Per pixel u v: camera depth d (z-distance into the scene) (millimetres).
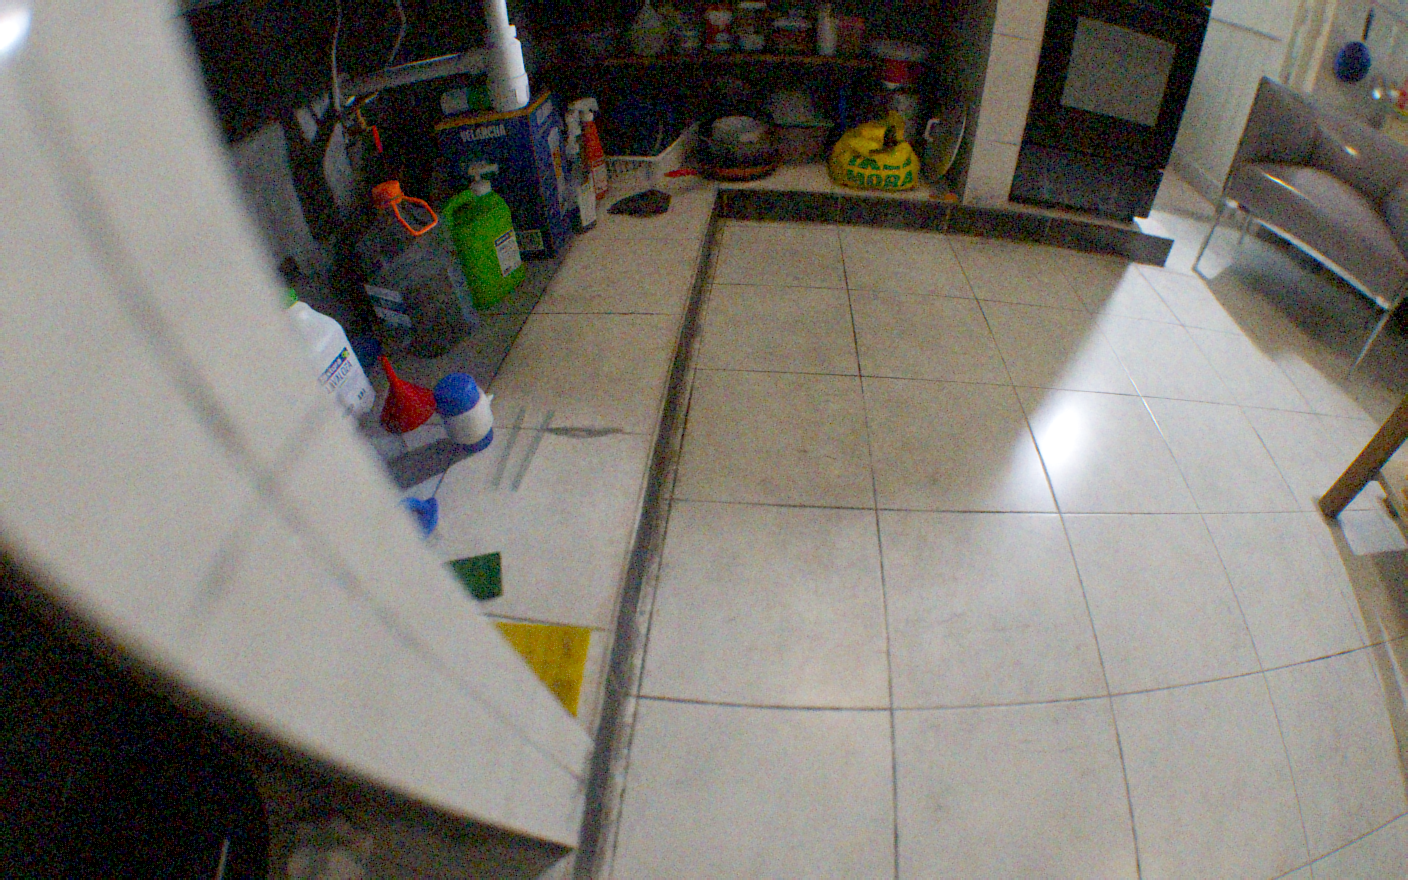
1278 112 1081
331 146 906
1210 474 929
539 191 1170
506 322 1117
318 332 794
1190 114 2183
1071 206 1585
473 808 292
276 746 261
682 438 1018
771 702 691
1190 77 1131
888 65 1511
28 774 288
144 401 107
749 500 921
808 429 1030
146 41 80
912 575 817
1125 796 555
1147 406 1068
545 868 465
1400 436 640
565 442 880
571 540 753
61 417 79
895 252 1497
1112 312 1323
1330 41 1149
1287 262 1711
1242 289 1485
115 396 97
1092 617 746
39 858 253
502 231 1102
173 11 431
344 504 202
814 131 1893
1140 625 727
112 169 83
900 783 608
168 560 115
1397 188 930
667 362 1012
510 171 1128
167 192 104
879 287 1366
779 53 1524
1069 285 1409
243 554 146
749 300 1323
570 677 610
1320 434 1000
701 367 1154
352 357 873
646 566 837
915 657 727
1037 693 675
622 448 870
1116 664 689
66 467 81
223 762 442
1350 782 470
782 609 786
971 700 678
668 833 574
